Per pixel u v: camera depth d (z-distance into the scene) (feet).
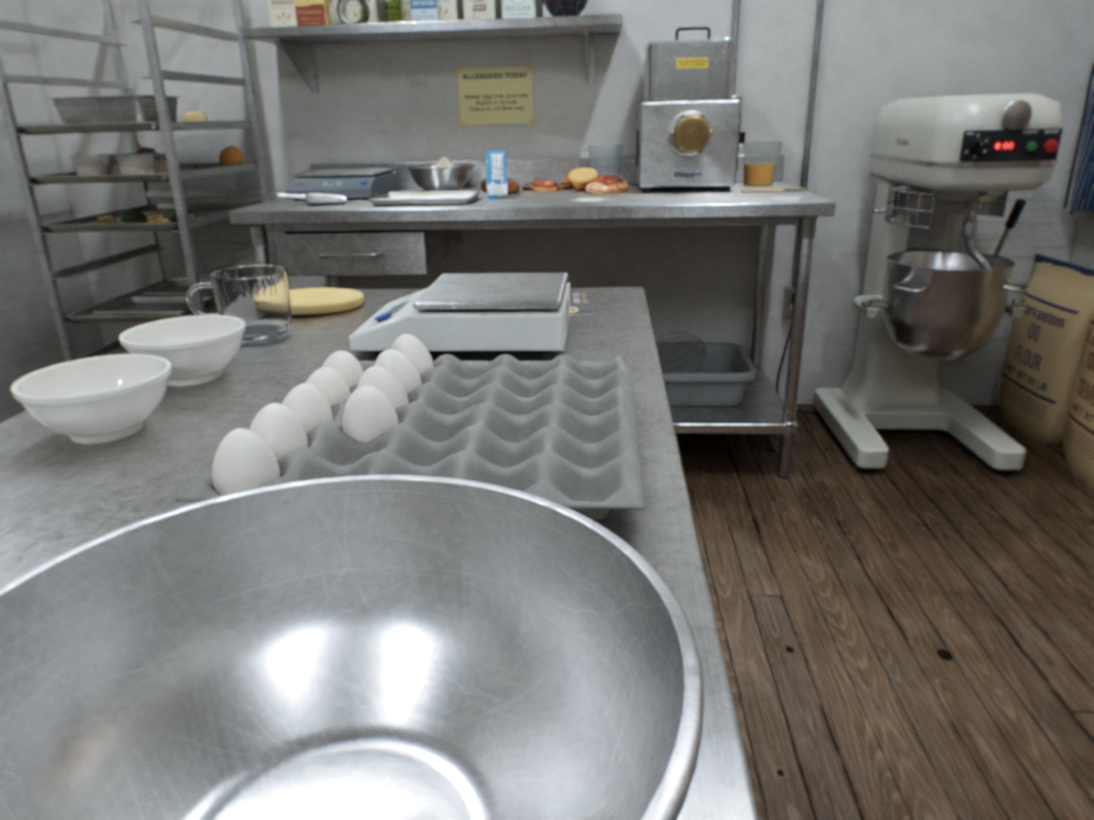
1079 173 9.094
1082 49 8.883
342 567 1.158
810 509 7.832
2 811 0.815
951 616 6.130
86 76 9.871
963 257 8.688
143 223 7.995
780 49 9.130
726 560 6.976
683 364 9.100
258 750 1.035
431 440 2.013
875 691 5.360
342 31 8.534
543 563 1.063
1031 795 4.521
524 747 0.984
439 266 10.382
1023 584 6.517
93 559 0.990
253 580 1.120
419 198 7.795
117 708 0.976
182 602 1.065
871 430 8.884
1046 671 5.509
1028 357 9.339
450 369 2.427
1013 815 4.397
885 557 6.960
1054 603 6.258
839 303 10.132
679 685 0.740
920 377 9.464
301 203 8.418
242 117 9.897
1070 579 6.569
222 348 2.545
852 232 9.802
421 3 8.583
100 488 1.859
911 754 4.830
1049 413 9.040
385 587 1.160
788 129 9.433
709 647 1.251
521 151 9.773
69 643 0.950
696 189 8.863
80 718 0.938
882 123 8.654
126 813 0.907
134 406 2.088
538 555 1.069
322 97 9.733
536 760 0.960
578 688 0.978
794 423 8.245
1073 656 5.652
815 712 5.187
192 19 9.529
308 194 8.179
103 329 11.099
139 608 1.026
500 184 8.221
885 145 8.544
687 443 9.477
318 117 9.823
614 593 0.952
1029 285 9.547
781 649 5.803
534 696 1.026
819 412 10.012
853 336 10.272
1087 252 9.342
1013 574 6.659
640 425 2.155
